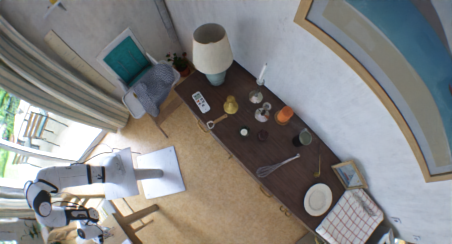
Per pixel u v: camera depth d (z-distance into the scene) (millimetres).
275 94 974
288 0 423
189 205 1499
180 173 1592
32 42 374
